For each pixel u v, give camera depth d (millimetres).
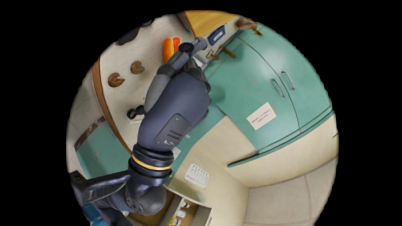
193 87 52
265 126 434
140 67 81
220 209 776
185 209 581
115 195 55
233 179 1151
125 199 59
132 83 106
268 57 121
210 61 276
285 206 472
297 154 410
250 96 353
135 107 184
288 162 530
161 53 89
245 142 649
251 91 328
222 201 851
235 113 478
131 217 274
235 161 893
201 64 261
